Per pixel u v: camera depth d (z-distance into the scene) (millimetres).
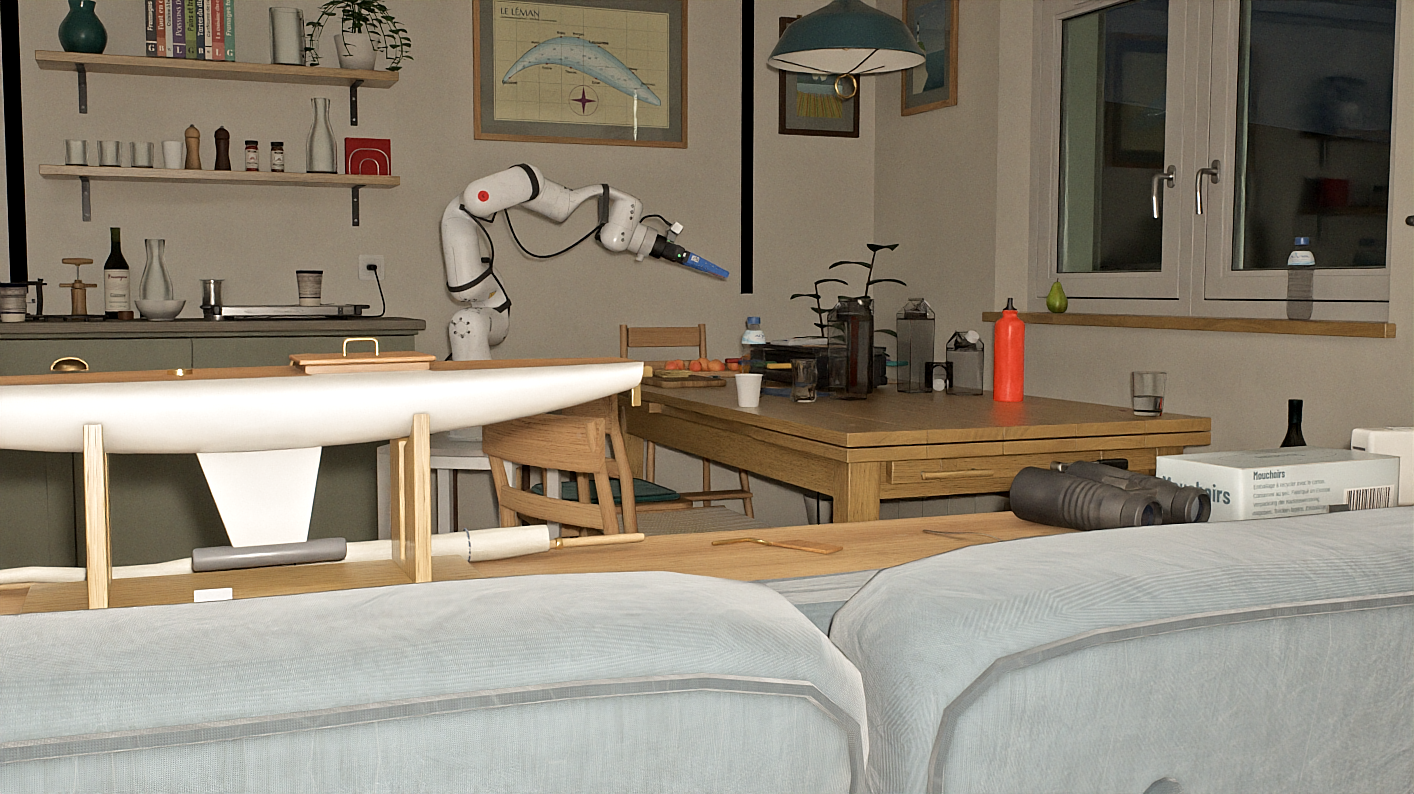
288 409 955
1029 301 4678
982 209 4698
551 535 3435
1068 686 747
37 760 556
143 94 4390
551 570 1120
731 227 5183
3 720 557
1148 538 850
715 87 5118
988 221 4666
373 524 4331
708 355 5186
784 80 5196
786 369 3928
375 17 4641
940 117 4931
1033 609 755
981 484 2869
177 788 576
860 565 1142
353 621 651
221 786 583
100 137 4353
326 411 967
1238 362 3607
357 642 632
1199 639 778
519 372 1023
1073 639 745
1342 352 3290
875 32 3312
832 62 3666
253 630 635
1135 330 3982
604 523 2475
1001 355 3403
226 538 4168
